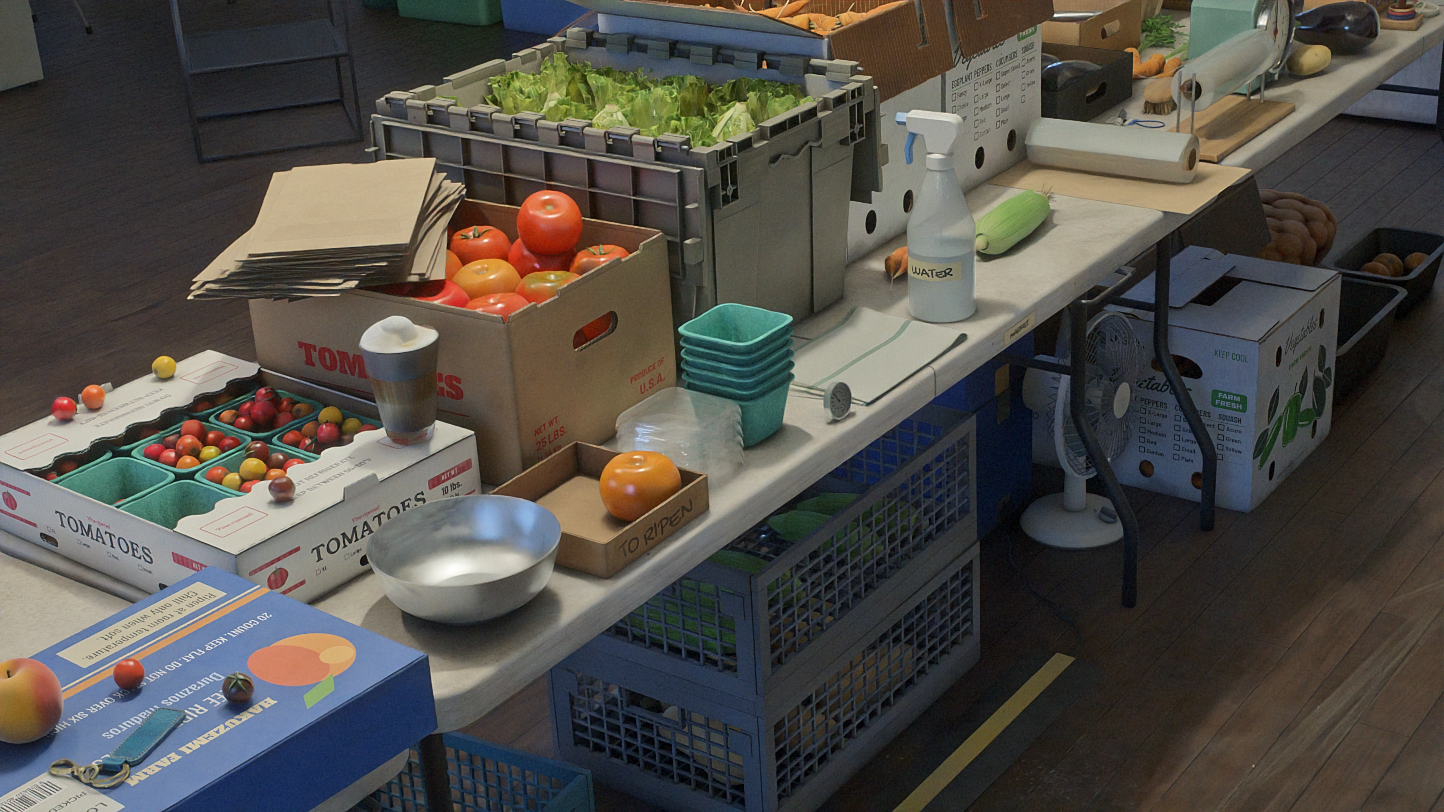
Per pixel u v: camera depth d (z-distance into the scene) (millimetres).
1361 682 3195
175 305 5052
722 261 2516
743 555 3090
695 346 2337
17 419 4453
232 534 2041
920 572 3093
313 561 2084
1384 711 3117
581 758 3059
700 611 2798
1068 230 2995
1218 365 3652
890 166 2955
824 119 2603
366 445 2220
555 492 2285
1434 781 2946
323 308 2359
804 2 3049
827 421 2429
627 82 2828
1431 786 2935
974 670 3291
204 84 7046
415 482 2177
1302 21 3803
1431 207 5187
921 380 2539
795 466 2335
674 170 2421
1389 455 3914
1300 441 3871
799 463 2341
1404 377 4241
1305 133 3476
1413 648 3277
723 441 2382
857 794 2997
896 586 3038
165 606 1927
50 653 1859
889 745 3109
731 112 2688
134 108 6805
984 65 3145
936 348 2596
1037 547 3658
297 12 8000
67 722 1749
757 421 2354
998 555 3639
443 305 2252
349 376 2379
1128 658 3298
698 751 2904
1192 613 3416
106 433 2291
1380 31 3930
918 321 2702
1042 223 3029
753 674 2775
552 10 7350
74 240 5564
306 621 1885
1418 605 3398
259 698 1766
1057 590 3512
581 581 2102
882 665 3179
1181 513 3745
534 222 2418
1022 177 3230
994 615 3447
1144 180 3184
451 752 3160
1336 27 3762
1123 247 2955
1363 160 5565
